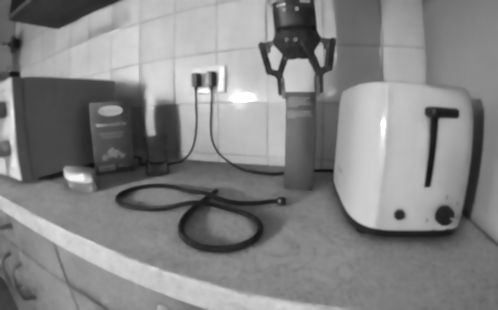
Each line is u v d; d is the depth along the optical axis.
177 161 0.688
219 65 0.659
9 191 0.405
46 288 0.455
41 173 0.483
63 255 0.364
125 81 0.790
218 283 0.204
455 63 0.338
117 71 0.796
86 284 0.355
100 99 0.648
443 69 0.389
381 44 0.515
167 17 0.690
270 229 0.307
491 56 0.232
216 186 0.484
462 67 0.316
